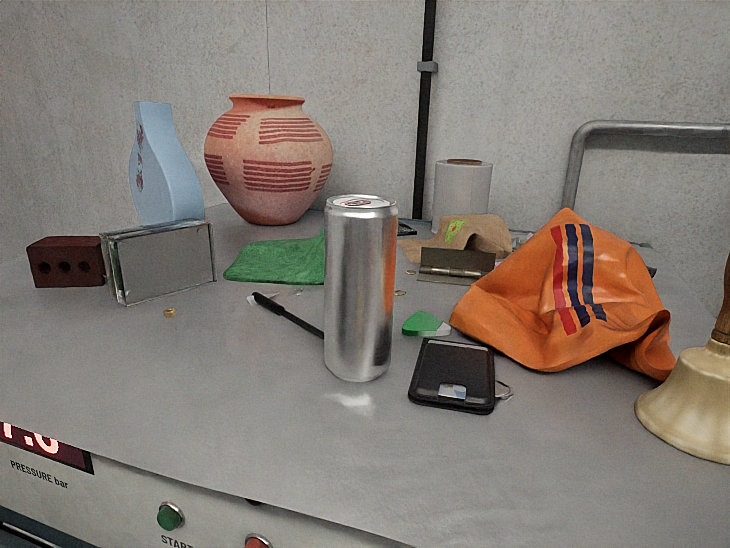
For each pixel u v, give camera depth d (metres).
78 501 0.509
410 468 0.304
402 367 0.403
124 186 1.311
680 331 0.480
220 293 0.552
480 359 0.395
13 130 1.391
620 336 0.359
